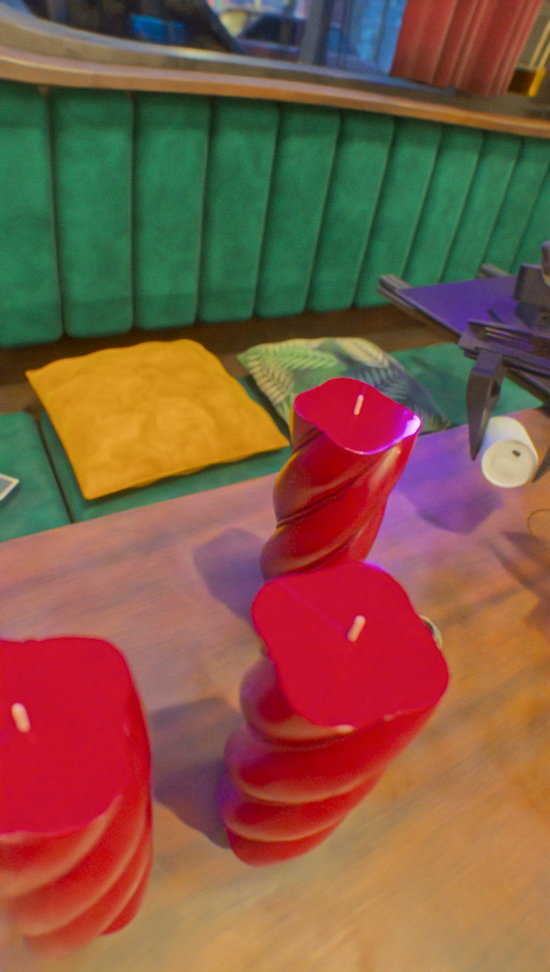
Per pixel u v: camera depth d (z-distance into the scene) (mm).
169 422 934
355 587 218
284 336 1533
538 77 1260
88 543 468
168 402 965
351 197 1253
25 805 144
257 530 506
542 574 515
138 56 945
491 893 309
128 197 1033
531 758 376
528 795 355
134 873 227
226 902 290
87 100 881
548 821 343
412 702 183
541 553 536
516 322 851
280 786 214
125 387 976
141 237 1097
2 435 987
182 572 459
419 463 617
